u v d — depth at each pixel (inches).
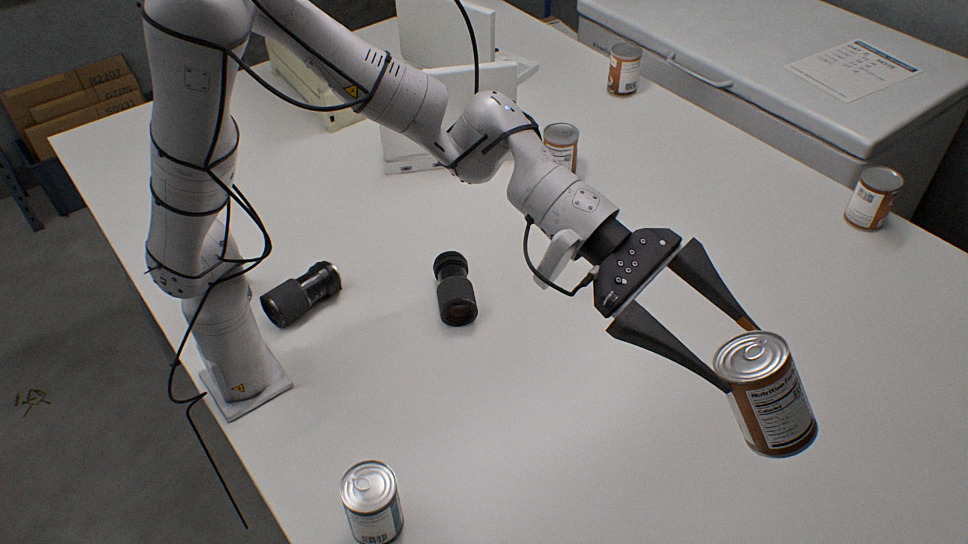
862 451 43.34
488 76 58.21
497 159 31.77
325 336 50.31
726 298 30.11
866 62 75.49
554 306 52.00
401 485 42.19
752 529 40.00
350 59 28.41
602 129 67.74
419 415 45.60
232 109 71.09
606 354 48.84
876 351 48.69
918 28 81.86
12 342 94.19
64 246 107.22
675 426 44.76
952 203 87.49
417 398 46.51
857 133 66.61
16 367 91.26
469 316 50.37
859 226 57.03
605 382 47.20
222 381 44.52
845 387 46.65
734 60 76.30
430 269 54.85
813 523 40.19
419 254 56.04
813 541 39.47
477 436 44.46
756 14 83.73
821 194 60.53
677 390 46.67
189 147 29.84
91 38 110.35
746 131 76.40
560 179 30.29
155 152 30.92
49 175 106.83
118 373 90.37
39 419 85.69
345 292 53.27
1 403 87.39
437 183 62.31
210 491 78.79
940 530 39.80
